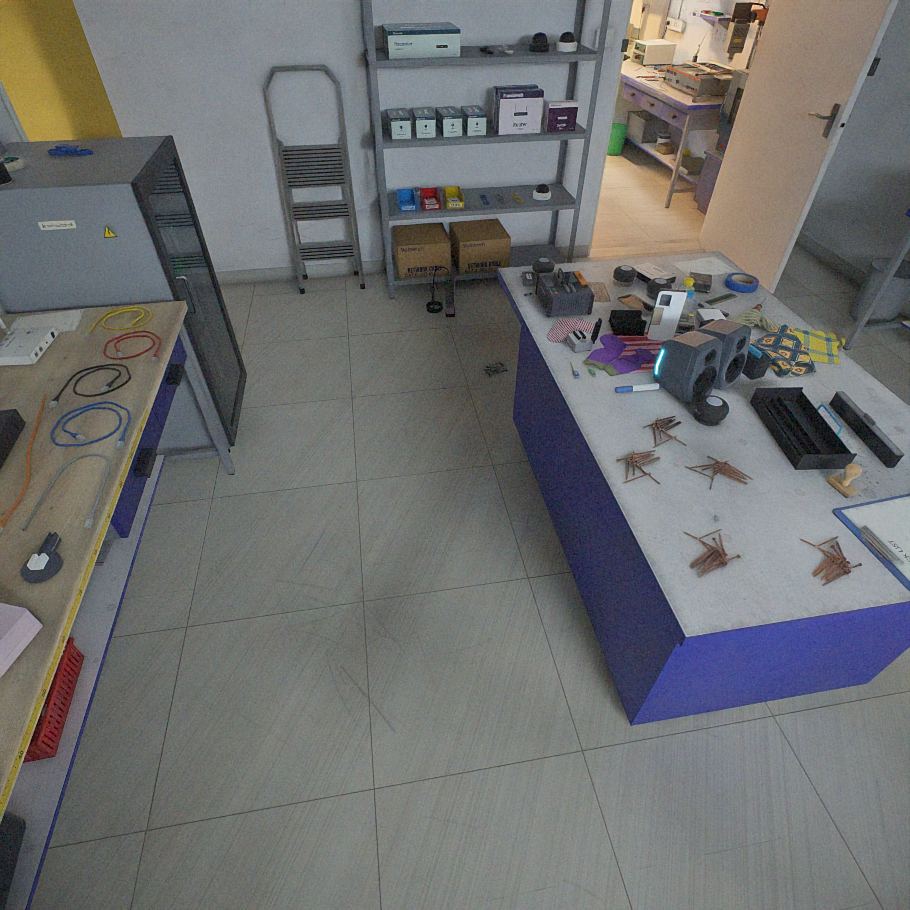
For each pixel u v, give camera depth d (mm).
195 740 1632
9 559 1126
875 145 3460
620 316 1844
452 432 2628
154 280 1920
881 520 1240
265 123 3146
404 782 1551
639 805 1508
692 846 1440
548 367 1685
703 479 1340
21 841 1282
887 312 3231
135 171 1792
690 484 1328
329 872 1402
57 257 1819
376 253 3759
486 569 2065
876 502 1281
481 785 1544
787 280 3754
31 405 1492
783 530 1226
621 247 4151
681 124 4368
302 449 2545
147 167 1822
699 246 4160
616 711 1689
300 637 1869
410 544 2150
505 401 2800
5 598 1060
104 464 1326
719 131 4231
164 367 1654
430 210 3286
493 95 3076
